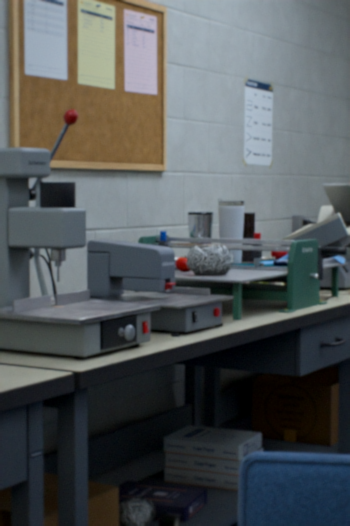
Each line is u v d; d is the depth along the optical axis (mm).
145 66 3821
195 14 4147
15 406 2017
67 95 3421
